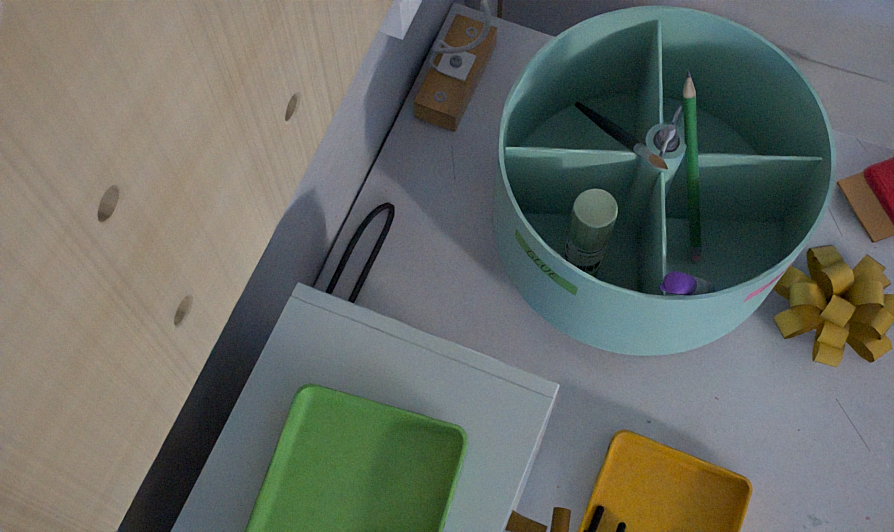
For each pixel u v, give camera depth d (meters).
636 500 0.708
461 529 0.551
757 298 0.680
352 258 0.774
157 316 0.429
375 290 0.765
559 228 0.754
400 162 0.801
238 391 0.698
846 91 0.951
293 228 0.681
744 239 0.750
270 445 0.568
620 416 0.731
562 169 0.695
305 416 0.570
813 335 0.750
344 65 0.534
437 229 0.781
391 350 0.586
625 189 0.718
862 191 0.778
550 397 0.576
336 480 0.558
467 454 0.565
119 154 0.351
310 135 0.524
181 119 0.384
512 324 0.755
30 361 0.347
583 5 0.962
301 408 0.570
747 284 0.630
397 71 0.778
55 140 0.313
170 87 0.368
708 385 0.738
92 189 0.343
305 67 0.483
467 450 0.566
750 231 0.752
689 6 0.914
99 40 0.316
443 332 0.753
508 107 0.675
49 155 0.313
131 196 0.370
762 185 0.704
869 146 0.802
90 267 0.361
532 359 0.746
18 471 0.368
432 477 0.558
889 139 0.986
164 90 0.364
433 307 0.760
